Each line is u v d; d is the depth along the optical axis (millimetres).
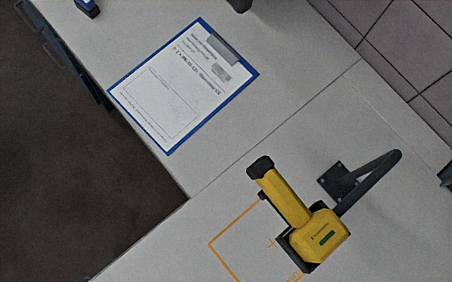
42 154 1861
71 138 1895
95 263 1744
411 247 964
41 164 1848
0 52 1990
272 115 1032
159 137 984
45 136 1887
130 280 888
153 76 1030
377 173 664
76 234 1772
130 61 1041
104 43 1050
